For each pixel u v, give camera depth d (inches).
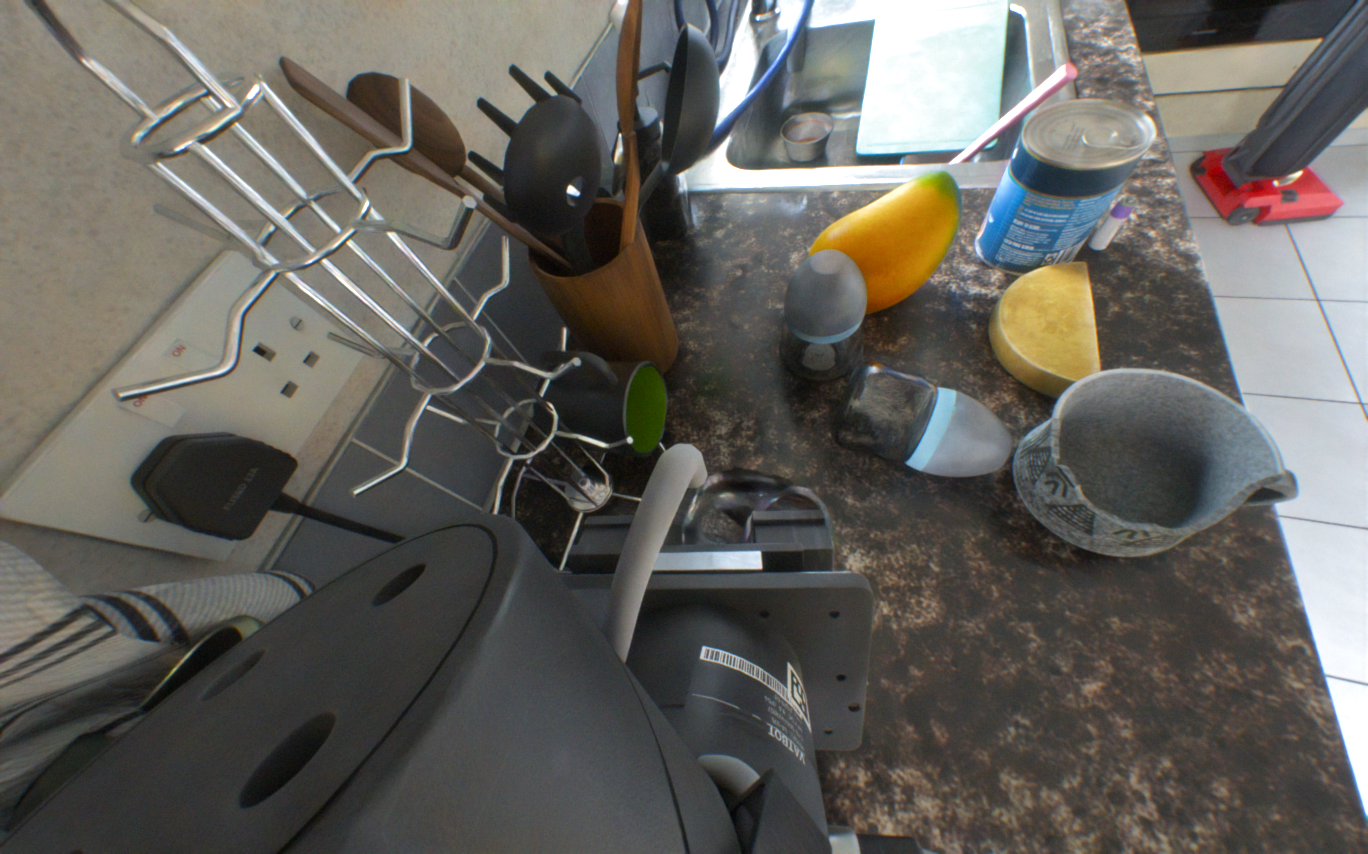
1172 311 15.60
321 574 12.07
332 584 2.74
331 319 11.72
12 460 7.39
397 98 11.40
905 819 11.07
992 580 13.02
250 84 5.46
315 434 11.74
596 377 14.43
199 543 9.53
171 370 8.76
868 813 11.26
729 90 28.17
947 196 15.40
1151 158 18.85
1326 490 41.48
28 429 7.50
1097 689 11.43
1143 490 13.05
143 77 8.14
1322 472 42.18
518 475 17.66
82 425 7.80
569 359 13.24
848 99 32.40
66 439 7.66
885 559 13.88
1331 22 51.77
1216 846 9.82
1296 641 11.06
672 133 12.77
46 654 5.15
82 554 8.24
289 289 10.74
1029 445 13.33
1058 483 11.93
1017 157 15.25
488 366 16.86
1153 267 16.52
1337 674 35.80
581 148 8.36
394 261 13.13
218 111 5.20
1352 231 52.33
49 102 7.25
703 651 4.70
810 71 31.65
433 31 13.28
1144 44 57.27
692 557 5.73
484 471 17.43
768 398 17.41
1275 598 11.52
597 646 2.14
